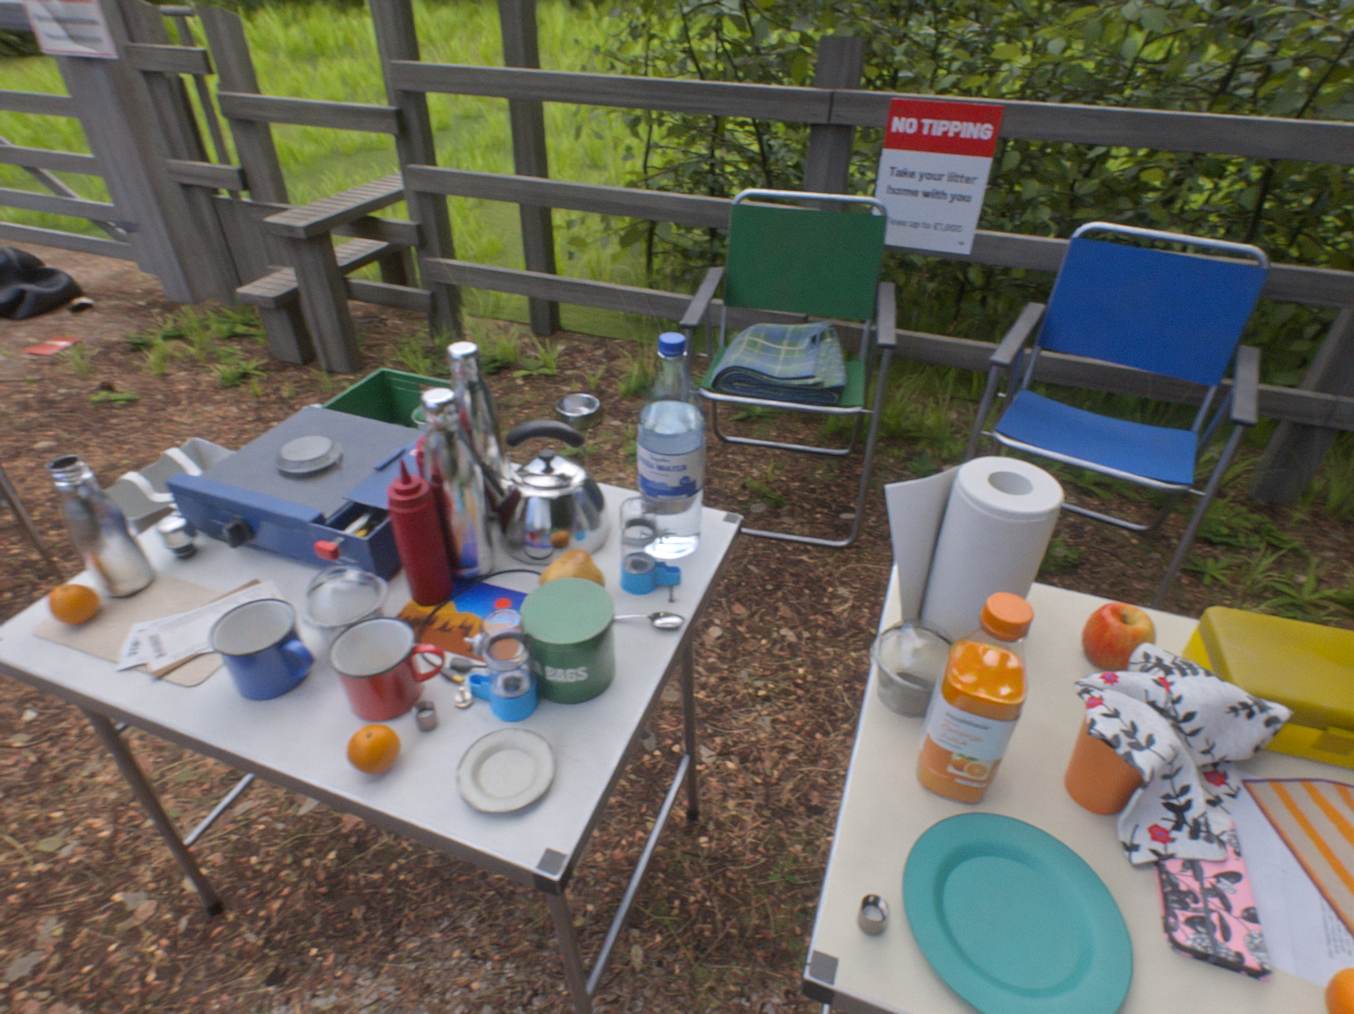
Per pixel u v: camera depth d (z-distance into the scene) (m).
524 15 2.688
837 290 2.229
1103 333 2.018
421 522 0.921
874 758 0.819
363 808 0.774
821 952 0.660
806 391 2.030
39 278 3.540
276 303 2.912
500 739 0.818
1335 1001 0.609
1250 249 1.814
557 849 0.732
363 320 3.487
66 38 2.996
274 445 1.172
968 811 0.770
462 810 0.764
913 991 0.636
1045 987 0.635
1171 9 3.134
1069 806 0.776
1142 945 0.668
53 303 3.511
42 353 3.157
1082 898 0.687
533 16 2.739
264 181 3.133
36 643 0.937
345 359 3.014
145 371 2.998
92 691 0.878
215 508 1.051
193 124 3.173
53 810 1.515
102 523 0.941
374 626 0.871
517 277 2.912
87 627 0.956
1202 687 0.765
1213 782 0.796
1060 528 2.296
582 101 2.464
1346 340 2.122
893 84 3.150
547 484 1.037
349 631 0.855
